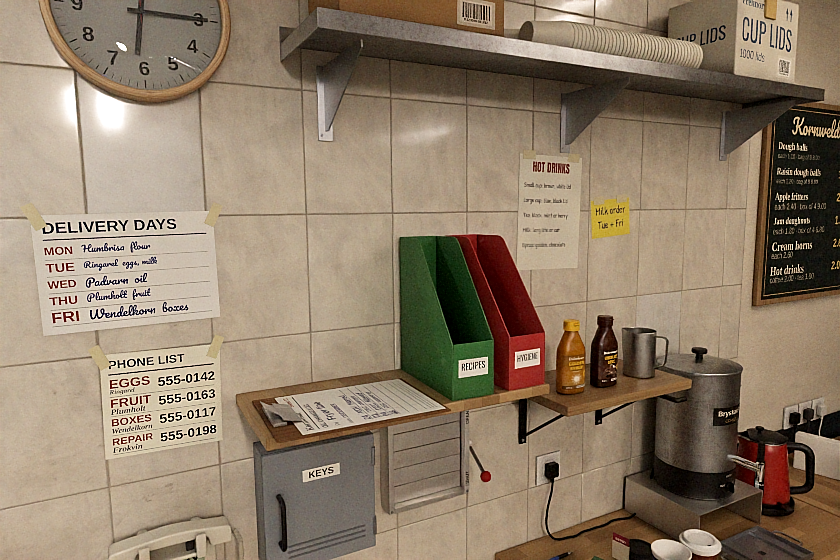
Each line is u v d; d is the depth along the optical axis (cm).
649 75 129.3
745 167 187.3
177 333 110.3
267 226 116.2
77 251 100.7
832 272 215.1
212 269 111.7
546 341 154.6
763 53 150.0
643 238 168.2
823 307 218.5
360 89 122.5
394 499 133.5
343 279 125.2
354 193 124.3
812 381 220.3
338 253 124.1
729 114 178.0
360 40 99.9
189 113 107.2
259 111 113.2
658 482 167.3
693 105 172.3
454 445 140.0
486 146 139.1
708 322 186.6
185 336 111.0
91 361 103.9
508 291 129.1
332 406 107.0
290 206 118.0
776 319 204.6
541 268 151.0
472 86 135.5
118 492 108.3
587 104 142.0
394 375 128.2
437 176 133.6
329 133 119.8
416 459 135.3
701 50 140.2
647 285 171.1
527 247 148.0
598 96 138.7
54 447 102.5
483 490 149.7
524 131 144.0
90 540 106.9
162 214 106.5
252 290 116.2
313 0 110.0
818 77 201.2
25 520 101.6
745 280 193.6
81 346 102.9
